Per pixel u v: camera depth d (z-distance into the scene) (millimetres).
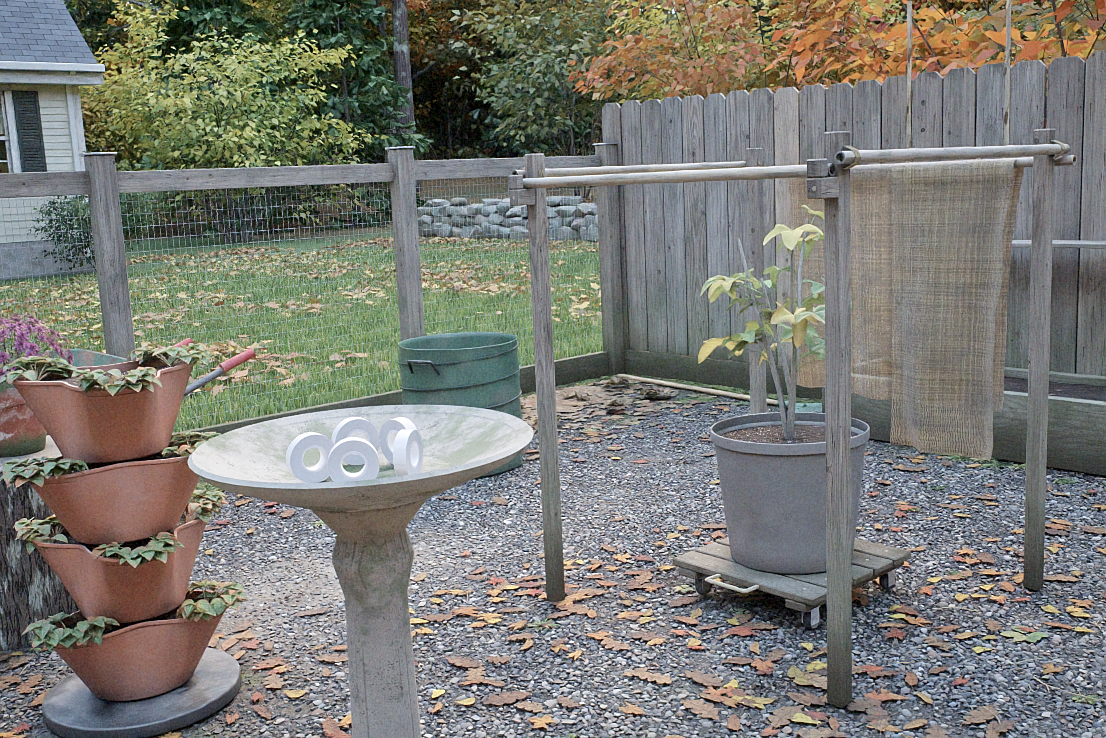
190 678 2507
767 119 5376
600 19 25608
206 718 2406
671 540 3423
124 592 2313
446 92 42775
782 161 5347
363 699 1671
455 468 1460
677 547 3364
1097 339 4375
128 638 2362
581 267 13521
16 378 2396
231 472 1586
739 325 5686
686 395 5644
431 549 3449
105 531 2329
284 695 2502
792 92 5250
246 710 2434
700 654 2611
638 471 4259
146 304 11261
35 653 2796
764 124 5394
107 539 2335
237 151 24294
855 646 2613
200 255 19956
